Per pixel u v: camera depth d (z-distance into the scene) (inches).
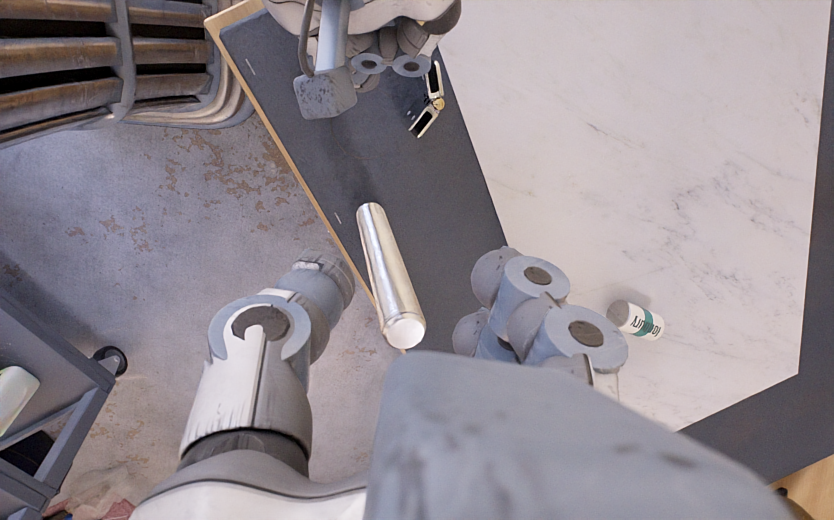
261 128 45.12
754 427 28.65
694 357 23.71
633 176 17.54
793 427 29.73
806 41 16.42
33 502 35.13
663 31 15.08
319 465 69.97
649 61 15.47
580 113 15.81
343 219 15.89
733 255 20.78
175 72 28.58
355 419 67.00
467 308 19.00
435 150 15.44
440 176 15.93
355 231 16.21
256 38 12.74
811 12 15.93
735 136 17.70
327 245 52.72
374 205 15.39
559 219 17.73
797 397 28.08
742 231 20.19
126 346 53.18
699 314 22.19
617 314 19.86
